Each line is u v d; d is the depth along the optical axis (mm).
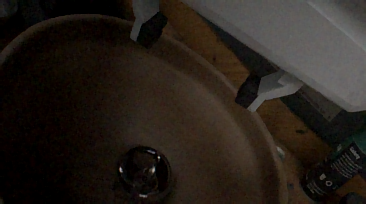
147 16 107
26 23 140
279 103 493
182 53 259
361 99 149
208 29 472
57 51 124
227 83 285
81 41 153
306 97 514
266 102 495
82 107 166
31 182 75
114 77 203
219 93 287
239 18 107
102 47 180
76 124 157
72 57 145
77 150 154
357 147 411
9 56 60
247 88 145
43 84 110
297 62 127
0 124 52
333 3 113
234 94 286
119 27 189
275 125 504
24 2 139
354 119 519
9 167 52
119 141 211
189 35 478
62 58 131
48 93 118
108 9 312
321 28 117
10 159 56
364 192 522
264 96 149
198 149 269
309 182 440
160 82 252
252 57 508
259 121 281
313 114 524
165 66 253
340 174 421
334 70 134
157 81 249
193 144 269
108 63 192
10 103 66
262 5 105
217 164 264
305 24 115
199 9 101
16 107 73
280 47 120
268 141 267
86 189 144
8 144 57
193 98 277
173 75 261
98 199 150
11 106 67
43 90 110
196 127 275
